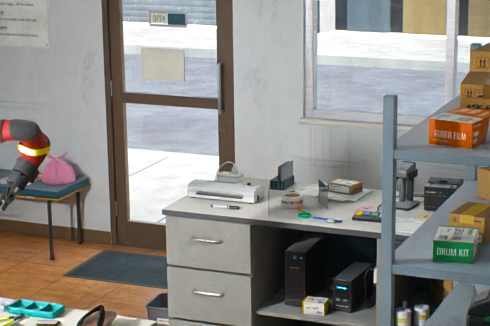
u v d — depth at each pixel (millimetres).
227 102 7879
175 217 5976
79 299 7429
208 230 5922
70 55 8232
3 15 8360
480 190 4589
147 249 8334
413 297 6164
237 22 7710
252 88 7772
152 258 8135
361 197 6105
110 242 8438
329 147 7661
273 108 7748
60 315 4918
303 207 5970
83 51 8187
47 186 8142
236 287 5933
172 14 7897
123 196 8340
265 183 6405
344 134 7603
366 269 6031
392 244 3873
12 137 4737
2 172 8513
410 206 5916
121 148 8261
